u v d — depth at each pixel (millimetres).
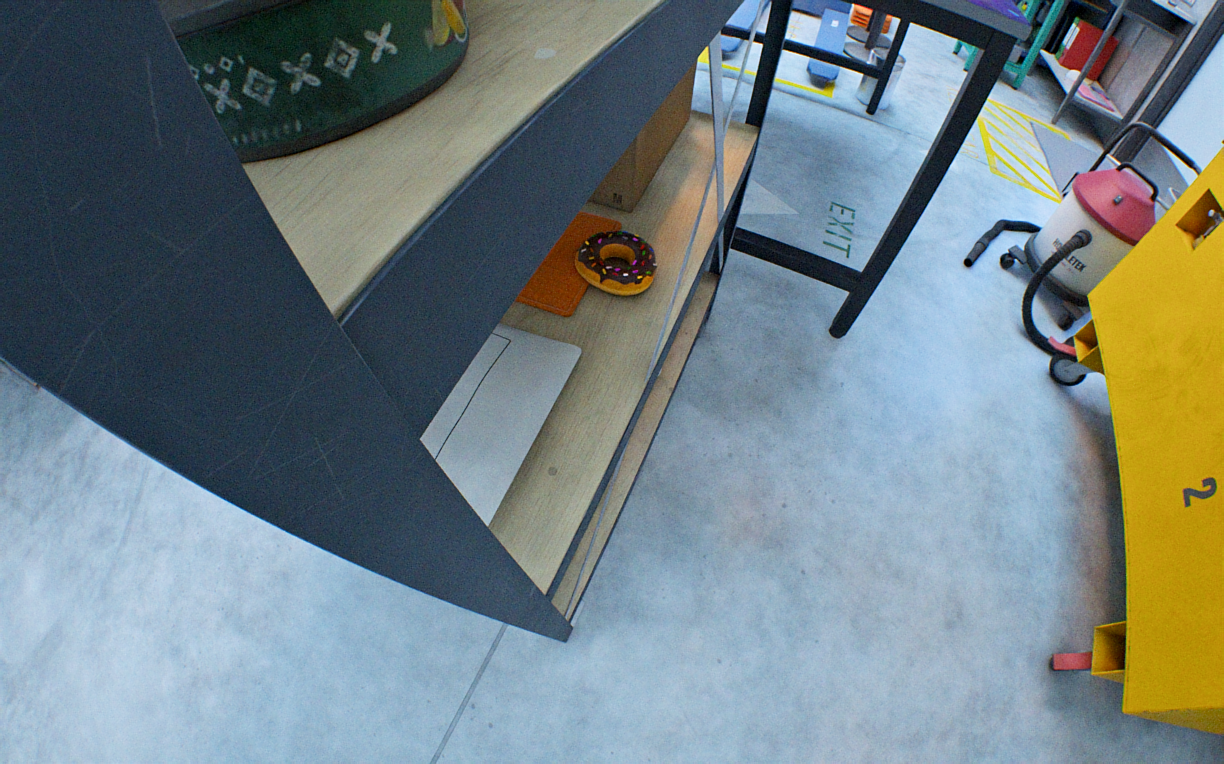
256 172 108
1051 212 1699
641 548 1008
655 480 1091
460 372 133
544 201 143
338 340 81
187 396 55
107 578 896
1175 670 478
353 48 98
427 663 870
